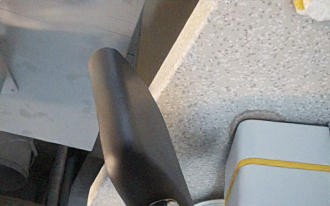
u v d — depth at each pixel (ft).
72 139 2.501
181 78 1.345
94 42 1.884
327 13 1.013
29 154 6.086
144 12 2.784
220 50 1.240
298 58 1.241
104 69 1.021
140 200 0.870
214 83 1.351
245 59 1.260
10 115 2.361
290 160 1.384
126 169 0.832
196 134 1.575
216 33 1.191
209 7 1.141
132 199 0.867
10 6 1.766
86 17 1.777
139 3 1.700
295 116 1.448
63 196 6.178
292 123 1.458
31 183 7.413
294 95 1.366
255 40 1.200
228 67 1.291
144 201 0.874
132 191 0.854
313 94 1.356
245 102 1.412
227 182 1.582
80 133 2.446
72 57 1.968
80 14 1.768
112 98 0.941
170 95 1.414
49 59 1.991
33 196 7.330
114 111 0.911
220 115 1.476
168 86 1.379
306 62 1.251
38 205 4.971
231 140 1.583
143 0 1.687
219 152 1.655
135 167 0.833
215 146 1.626
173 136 1.596
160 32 2.757
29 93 2.198
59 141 2.528
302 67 1.268
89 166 6.189
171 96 1.417
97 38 1.864
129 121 0.891
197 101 1.427
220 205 1.919
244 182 1.356
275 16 1.131
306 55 1.230
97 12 1.752
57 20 1.803
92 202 2.087
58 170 5.319
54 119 2.359
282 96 1.374
